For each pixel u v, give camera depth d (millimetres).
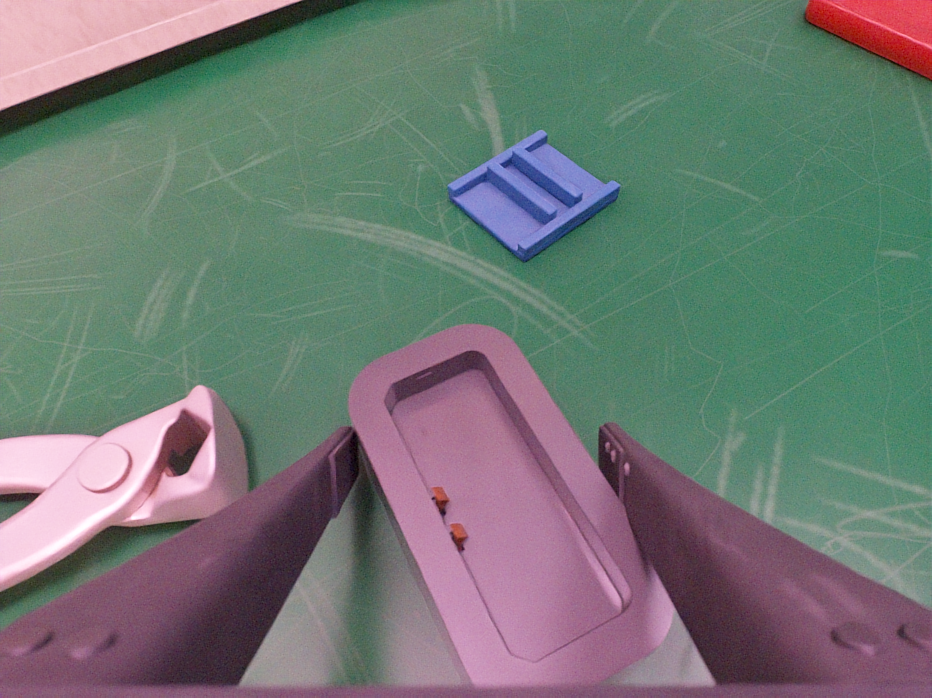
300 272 216
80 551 167
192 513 158
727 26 286
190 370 196
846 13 270
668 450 178
